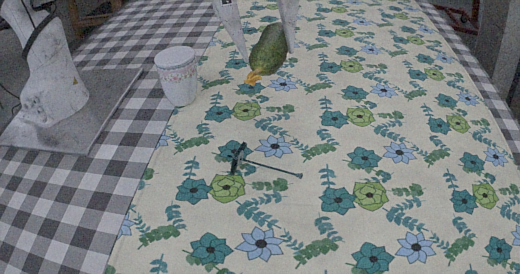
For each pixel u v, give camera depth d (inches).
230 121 27.62
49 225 19.99
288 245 19.11
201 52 36.84
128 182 23.08
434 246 18.08
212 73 33.27
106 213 21.00
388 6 47.65
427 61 34.60
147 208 21.33
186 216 20.86
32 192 22.22
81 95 29.47
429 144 24.75
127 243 19.26
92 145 25.83
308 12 44.78
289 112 28.21
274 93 30.29
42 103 27.08
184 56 26.94
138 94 31.30
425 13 46.48
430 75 32.36
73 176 23.54
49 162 24.73
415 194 21.25
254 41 38.19
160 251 18.91
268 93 30.32
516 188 20.51
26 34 22.79
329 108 28.45
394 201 20.97
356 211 20.63
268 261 18.37
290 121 27.35
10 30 153.09
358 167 23.40
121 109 29.65
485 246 17.40
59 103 27.56
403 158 23.80
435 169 22.77
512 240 17.25
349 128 26.49
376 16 44.13
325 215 20.57
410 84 31.05
